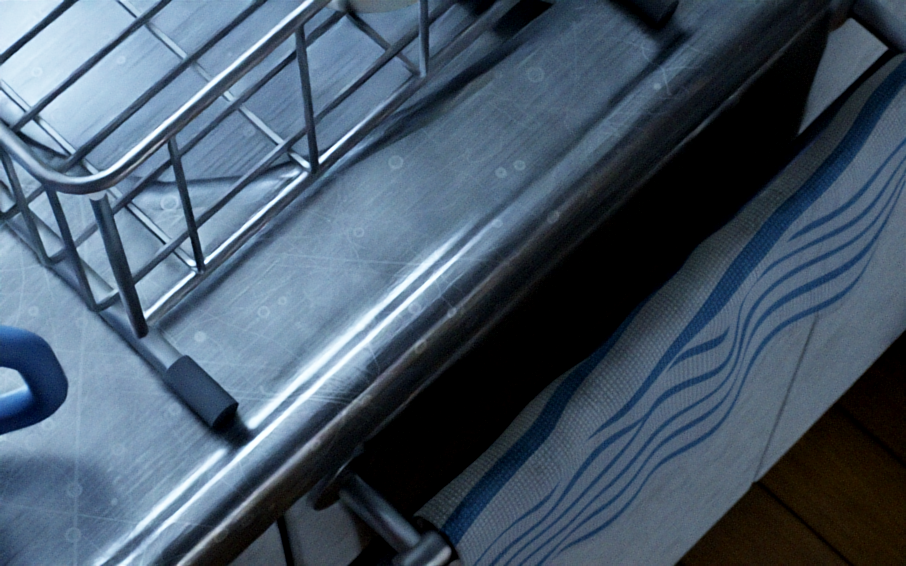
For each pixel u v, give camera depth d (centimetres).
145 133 89.6
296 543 72.1
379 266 67.9
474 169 69.1
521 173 69.0
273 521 66.5
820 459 154.5
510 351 75.4
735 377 79.1
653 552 129.2
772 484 153.8
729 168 80.6
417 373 67.4
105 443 65.7
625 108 69.2
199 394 65.2
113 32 91.3
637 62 70.5
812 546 152.1
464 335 68.1
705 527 138.0
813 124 88.2
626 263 78.9
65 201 68.6
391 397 67.1
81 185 57.5
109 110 90.0
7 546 64.5
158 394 66.3
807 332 117.1
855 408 155.9
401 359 66.3
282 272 67.8
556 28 71.0
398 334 66.4
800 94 81.0
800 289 80.5
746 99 75.9
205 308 67.3
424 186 68.9
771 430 131.0
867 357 140.4
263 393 66.3
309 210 68.6
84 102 90.1
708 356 74.2
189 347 66.9
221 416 65.3
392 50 69.2
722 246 72.0
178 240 66.8
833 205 73.9
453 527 68.5
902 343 157.7
